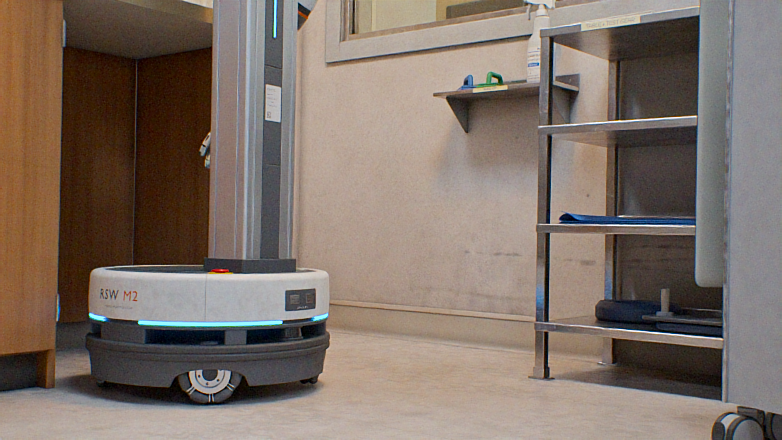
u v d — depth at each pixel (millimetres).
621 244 2615
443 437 1622
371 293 3195
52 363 2053
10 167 1954
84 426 1666
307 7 2274
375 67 3206
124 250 2822
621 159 2620
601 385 2227
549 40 2300
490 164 2897
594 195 2670
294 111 2078
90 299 1987
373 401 1951
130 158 2836
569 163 2723
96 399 1926
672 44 2371
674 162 2523
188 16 2280
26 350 1985
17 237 1967
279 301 1913
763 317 1457
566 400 2013
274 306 1906
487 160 2905
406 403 1935
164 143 2758
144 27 2399
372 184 3203
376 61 3203
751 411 1505
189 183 2681
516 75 2845
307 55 3415
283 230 2051
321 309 2036
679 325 2106
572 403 1979
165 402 1902
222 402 1911
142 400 1921
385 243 3160
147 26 2386
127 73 2826
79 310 2708
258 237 1985
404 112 3120
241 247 1955
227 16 1991
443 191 3010
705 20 1633
